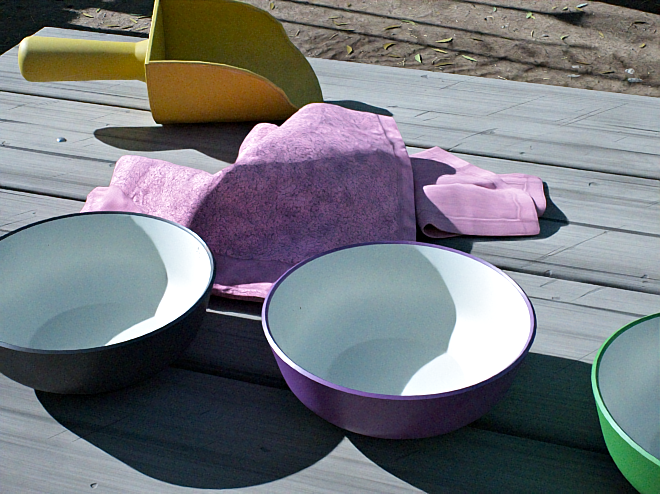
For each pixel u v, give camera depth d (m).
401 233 0.609
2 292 0.539
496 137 0.744
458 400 0.439
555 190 0.678
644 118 0.770
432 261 0.534
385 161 0.638
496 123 0.764
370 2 3.240
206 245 0.532
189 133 0.751
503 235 0.626
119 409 0.498
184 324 0.485
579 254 0.613
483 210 0.634
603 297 0.576
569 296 0.577
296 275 0.515
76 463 0.467
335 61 0.864
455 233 0.625
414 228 0.615
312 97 0.791
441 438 0.480
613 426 0.418
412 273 0.538
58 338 0.533
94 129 0.756
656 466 0.401
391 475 0.460
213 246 0.570
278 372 0.521
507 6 3.206
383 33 3.014
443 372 0.510
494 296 0.514
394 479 0.458
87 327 0.541
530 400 0.503
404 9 3.186
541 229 0.637
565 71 2.777
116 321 0.546
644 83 2.707
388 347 0.527
